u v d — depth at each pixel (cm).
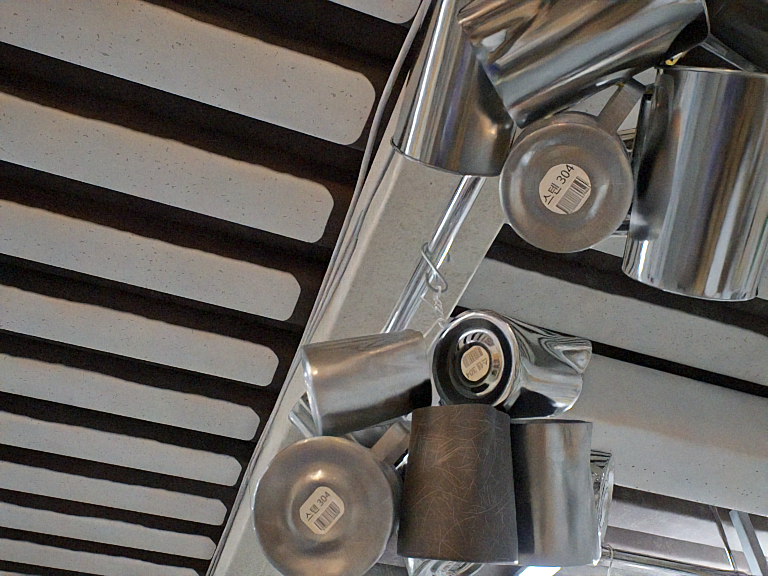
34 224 113.4
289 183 107.7
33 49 93.6
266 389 149.5
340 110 99.1
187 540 184.4
